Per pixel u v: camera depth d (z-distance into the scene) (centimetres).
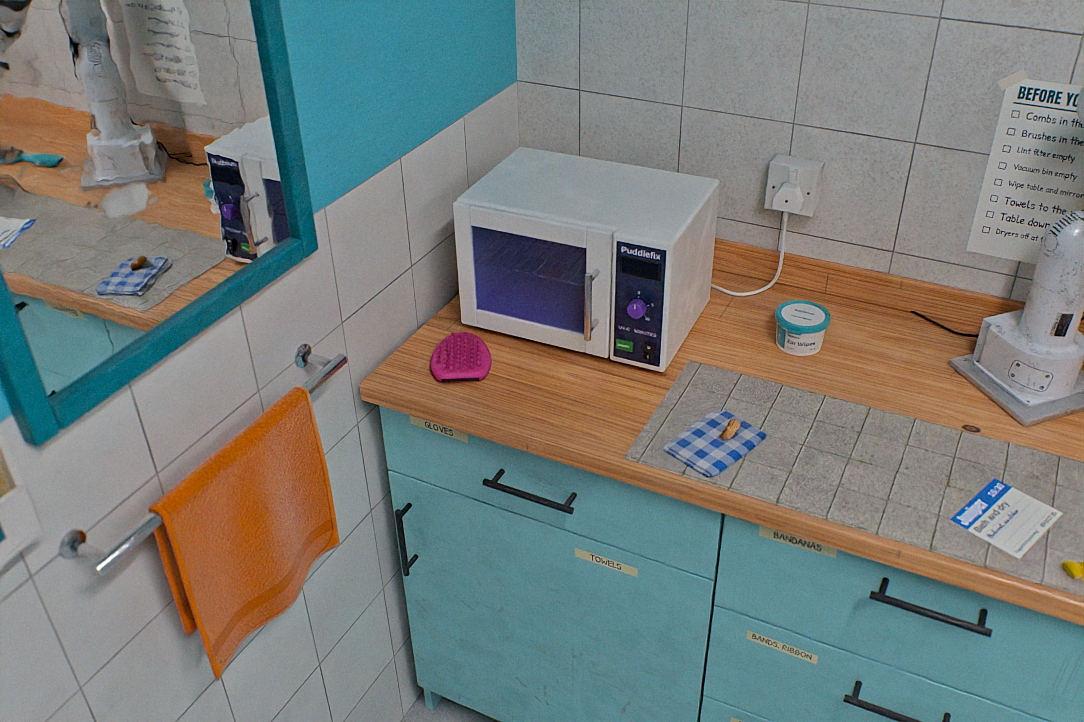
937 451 144.4
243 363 138.6
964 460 142.6
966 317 171.2
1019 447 144.7
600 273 154.7
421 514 177.5
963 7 148.2
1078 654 128.6
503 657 189.0
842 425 149.8
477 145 182.3
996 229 162.8
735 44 167.1
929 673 142.1
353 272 157.0
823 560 140.2
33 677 117.9
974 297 168.7
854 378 159.8
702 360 164.8
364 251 158.3
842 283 178.7
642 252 149.3
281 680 167.3
